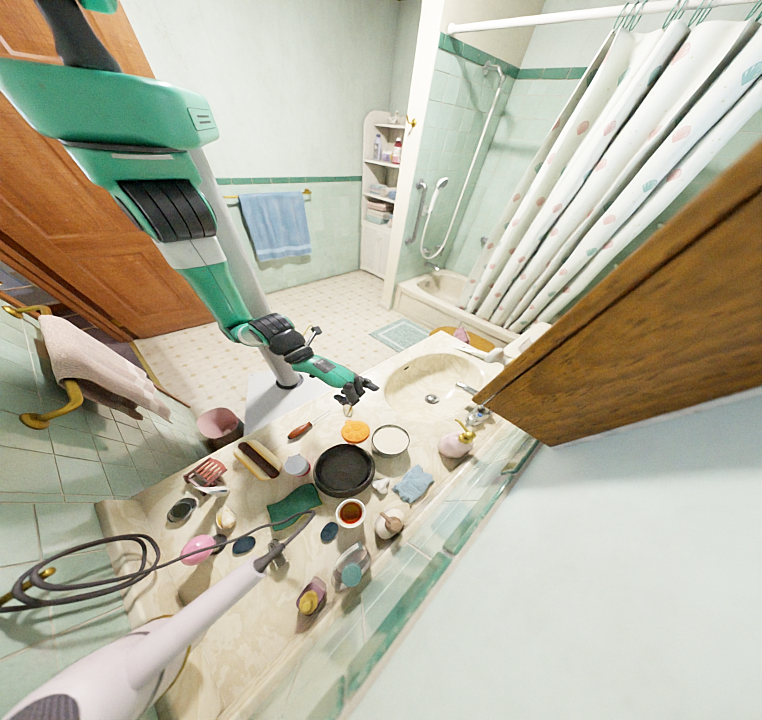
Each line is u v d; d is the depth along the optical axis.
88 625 0.311
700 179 1.261
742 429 0.151
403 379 0.975
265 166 1.803
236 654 0.396
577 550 0.165
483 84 1.361
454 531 0.314
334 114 1.838
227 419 1.408
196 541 0.431
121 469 0.584
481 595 0.196
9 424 0.432
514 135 1.628
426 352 0.985
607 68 0.869
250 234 2.073
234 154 1.648
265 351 1.059
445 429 0.733
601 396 0.236
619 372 0.211
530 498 0.268
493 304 1.766
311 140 1.866
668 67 0.789
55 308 2.071
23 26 0.854
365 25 1.594
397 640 0.219
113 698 0.199
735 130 0.794
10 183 1.078
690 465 0.156
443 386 1.013
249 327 0.460
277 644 0.407
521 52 1.372
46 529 0.355
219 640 0.405
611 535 0.156
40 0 0.263
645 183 0.954
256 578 0.270
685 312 0.161
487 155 1.791
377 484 0.584
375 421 0.733
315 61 1.569
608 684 0.099
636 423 0.229
